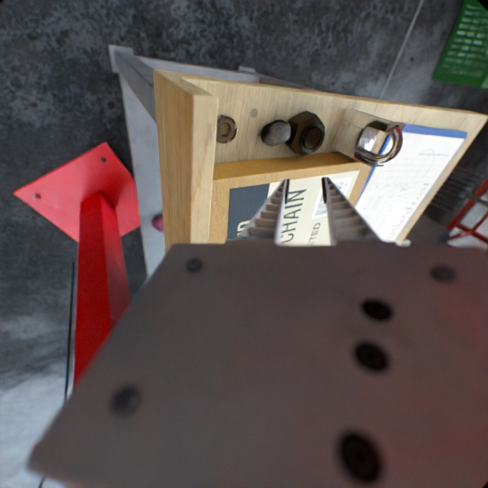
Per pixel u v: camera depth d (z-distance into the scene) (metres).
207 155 0.171
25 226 1.048
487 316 0.063
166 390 0.060
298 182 0.293
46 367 1.627
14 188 0.950
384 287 0.075
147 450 0.051
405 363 0.057
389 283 0.076
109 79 0.873
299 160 0.303
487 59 1.619
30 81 0.793
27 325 1.360
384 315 0.067
